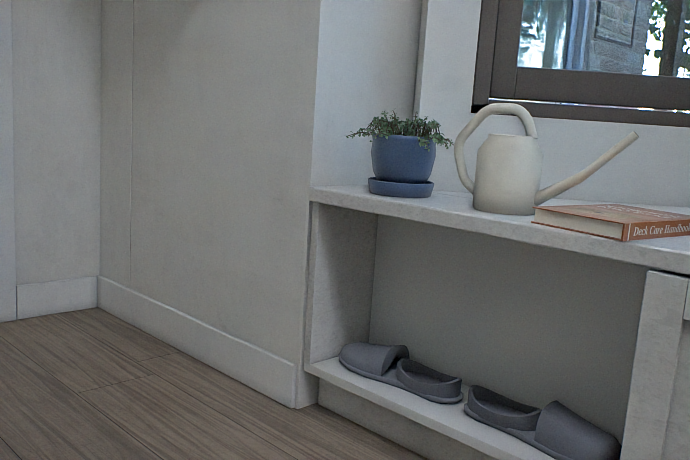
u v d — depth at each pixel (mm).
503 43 1348
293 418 1331
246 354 1463
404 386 1242
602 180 1371
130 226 1815
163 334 1708
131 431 1234
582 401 1123
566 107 1353
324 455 1193
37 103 1765
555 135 1357
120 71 1791
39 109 1771
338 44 1291
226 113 1474
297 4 1288
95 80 1865
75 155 1859
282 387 1383
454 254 1285
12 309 1791
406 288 1376
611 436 1013
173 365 1563
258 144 1403
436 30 1325
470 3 1316
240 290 1484
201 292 1594
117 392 1397
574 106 1353
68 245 1886
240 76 1429
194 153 1573
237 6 1420
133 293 1804
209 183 1539
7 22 1669
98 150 1903
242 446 1206
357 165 1383
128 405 1340
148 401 1364
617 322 1072
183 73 1582
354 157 1373
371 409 1295
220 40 1470
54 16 1760
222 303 1536
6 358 1539
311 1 1260
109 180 1879
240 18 1415
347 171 1365
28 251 1810
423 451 1211
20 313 1809
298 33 1292
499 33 1345
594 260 1091
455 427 1106
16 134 1740
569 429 1022
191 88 1563
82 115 1855
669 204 1378
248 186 1437
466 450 1143
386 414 1268
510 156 1039
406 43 1430
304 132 1300
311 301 1323
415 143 1181
